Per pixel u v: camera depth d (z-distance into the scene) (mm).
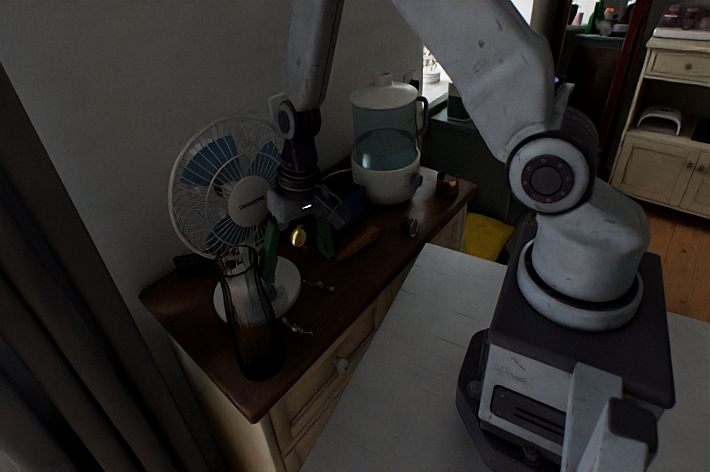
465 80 377
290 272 829
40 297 564
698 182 2035
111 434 718
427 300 751
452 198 1028
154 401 790
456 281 783
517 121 369
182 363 946
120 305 676
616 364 373
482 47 356
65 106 675
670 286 1868
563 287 404
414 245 896
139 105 765
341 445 557
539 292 417
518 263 464
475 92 375
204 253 657
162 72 780
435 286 777
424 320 715
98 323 666
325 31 433
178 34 782
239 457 976
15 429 588
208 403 940
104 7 676
